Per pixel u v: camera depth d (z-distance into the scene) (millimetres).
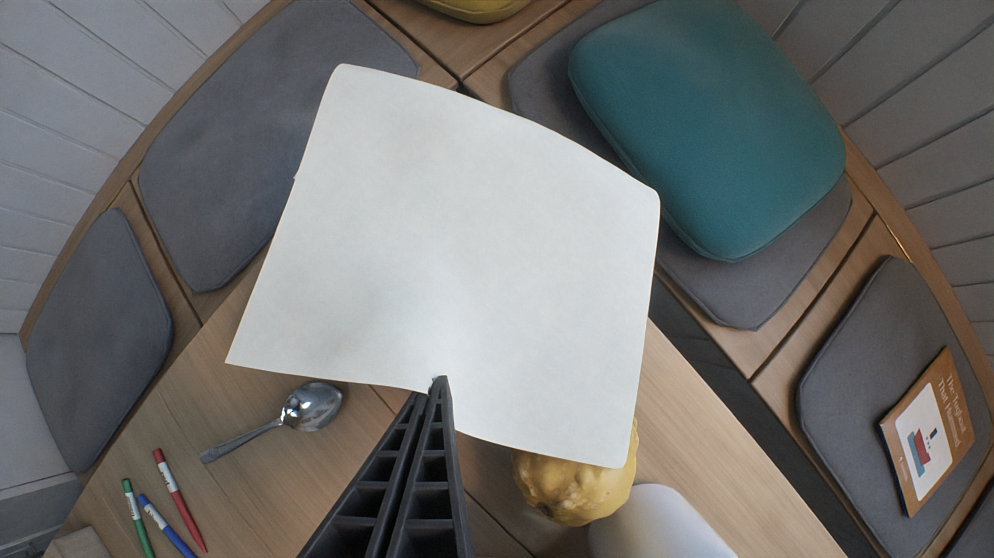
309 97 568
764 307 501
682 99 431
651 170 452
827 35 453
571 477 178
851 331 487
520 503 237
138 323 543
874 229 531
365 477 124
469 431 181
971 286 459
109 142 575
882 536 442
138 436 255
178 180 566
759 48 437
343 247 218
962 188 397
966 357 467
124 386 535
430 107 235
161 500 248
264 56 584
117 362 537
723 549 144
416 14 614
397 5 619
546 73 550
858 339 481
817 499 670
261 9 642
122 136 593
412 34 610
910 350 474
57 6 329
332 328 183
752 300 500
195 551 241
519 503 237
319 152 234
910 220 528
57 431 530
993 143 309
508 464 240
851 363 476
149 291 557
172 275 590
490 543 234
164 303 558
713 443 234
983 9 227
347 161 234
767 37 456
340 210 228
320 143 235
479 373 197
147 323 545
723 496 229
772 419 608
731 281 502
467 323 207
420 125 234
